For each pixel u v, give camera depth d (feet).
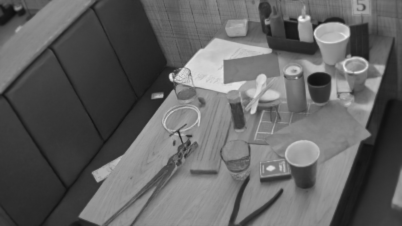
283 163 4.899
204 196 4.896
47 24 6.448
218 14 7.294
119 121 7.468
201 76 6.334
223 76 6.221
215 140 5.350
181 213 4.799
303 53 6.195
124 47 7.437
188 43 7.985
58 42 6.382
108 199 5.136
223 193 4.871
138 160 5.473
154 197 4.935
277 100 5.582
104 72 7.123
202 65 6.500
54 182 6.451
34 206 6.172
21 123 6.019
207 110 5.836
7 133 5.766
